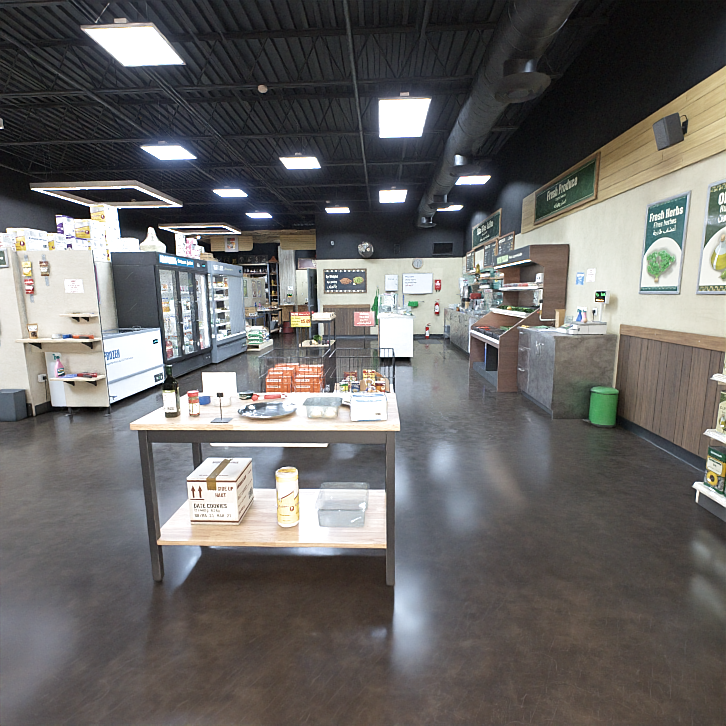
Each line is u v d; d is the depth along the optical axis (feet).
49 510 9.130
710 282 10.401
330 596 6.437
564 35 15.977
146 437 6.386
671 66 11.791
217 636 5.710
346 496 8.045
